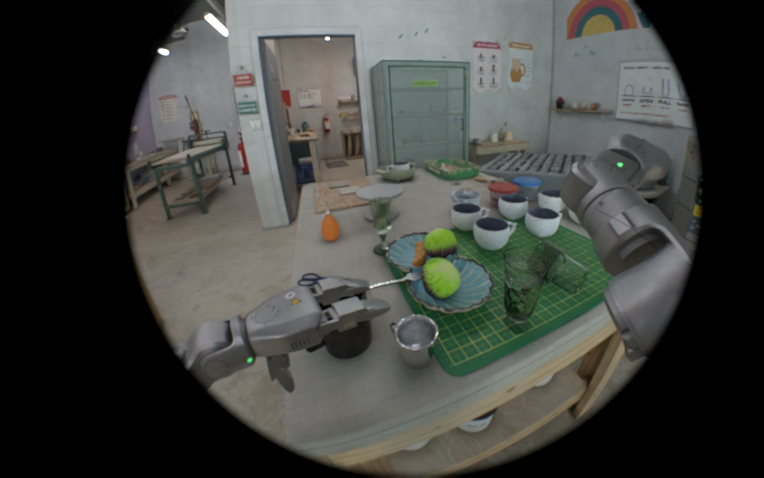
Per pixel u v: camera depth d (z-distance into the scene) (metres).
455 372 0.376
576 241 0.725
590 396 0.810
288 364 0.289
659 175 0.283
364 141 3.007
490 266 0.641
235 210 3.492
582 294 0.515
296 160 5.089
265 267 2.129
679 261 0.125
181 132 5.482
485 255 0.690
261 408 0.988
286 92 4.503
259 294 1.789
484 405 0.392
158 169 3.009
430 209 1.027
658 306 0.124
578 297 0.508
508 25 3.267
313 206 1.121
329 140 6.890
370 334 0.439
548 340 0.420
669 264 0.130
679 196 1.743
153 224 3.053
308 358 0.409
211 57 5.305
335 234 0.800
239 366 0.232
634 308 0.135
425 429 0.351
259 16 2.259
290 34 2.407
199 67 5.260
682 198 1.700
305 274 0.640
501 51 3.338
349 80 6.650
